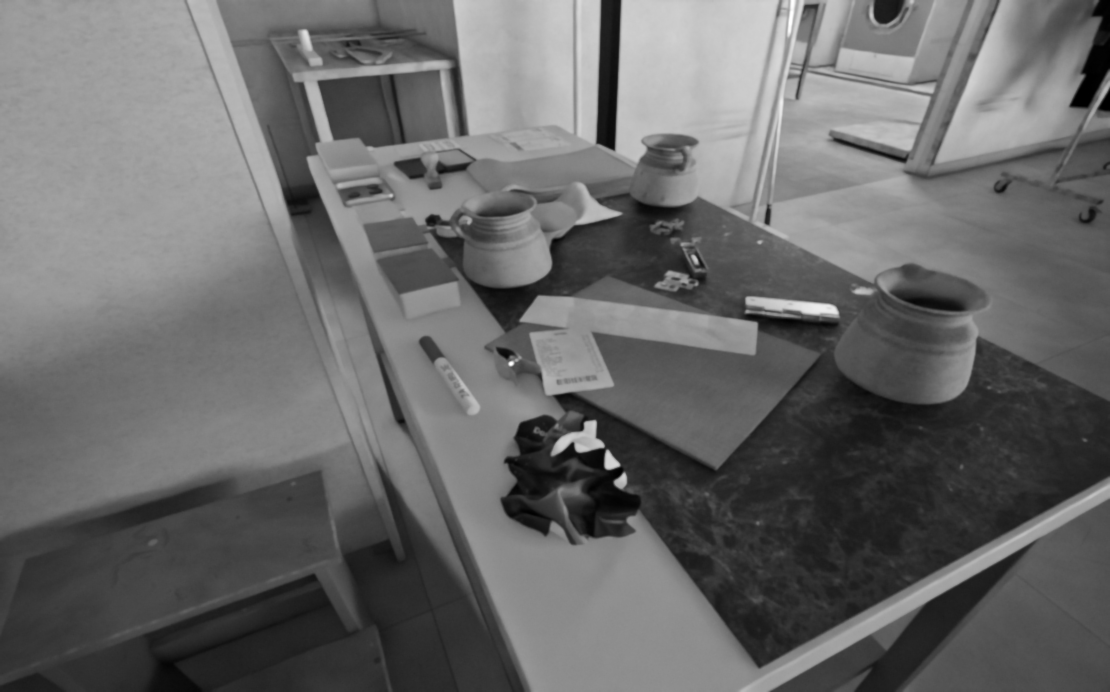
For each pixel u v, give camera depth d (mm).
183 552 800
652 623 363
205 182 710
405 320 671
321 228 2958
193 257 754
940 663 1112
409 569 1305
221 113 675
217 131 684
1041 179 3370
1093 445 480
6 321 708
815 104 5078
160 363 818
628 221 897
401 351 618
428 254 723
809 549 402
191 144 681
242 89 801
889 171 3541
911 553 398
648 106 2386
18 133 610
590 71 2195
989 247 2632
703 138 2597
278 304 840
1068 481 448
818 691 811
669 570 394
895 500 436
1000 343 1999
